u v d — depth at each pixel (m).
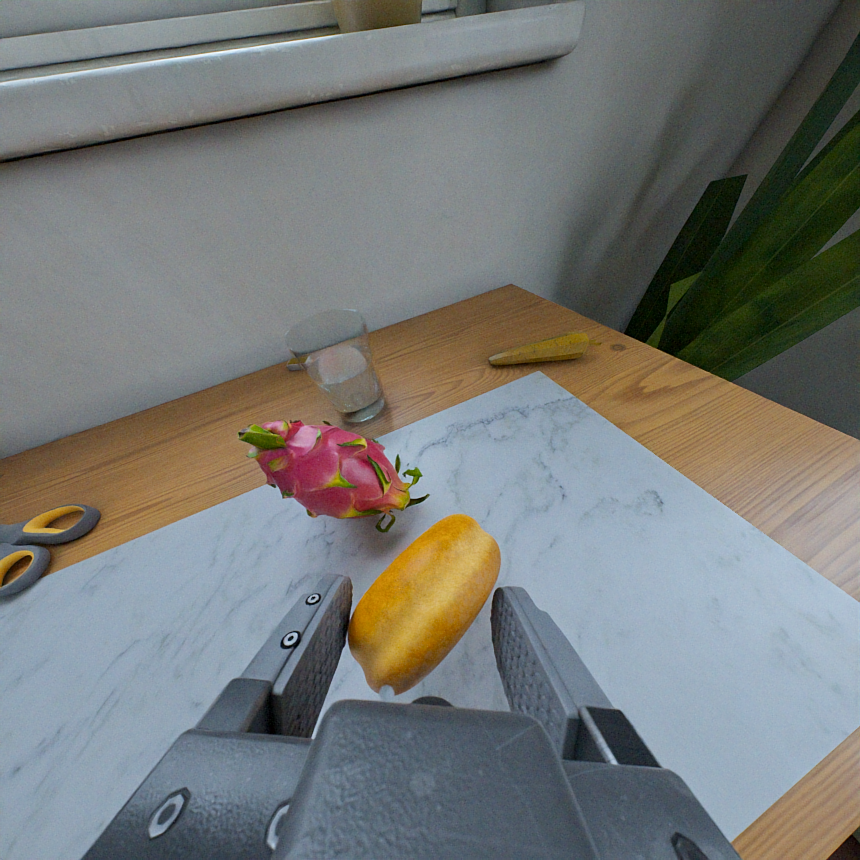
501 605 0.090
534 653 0.065
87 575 0.196
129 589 0.184
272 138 0.234
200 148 0.222
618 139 0.358
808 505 0.158
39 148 0.183
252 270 0.301
